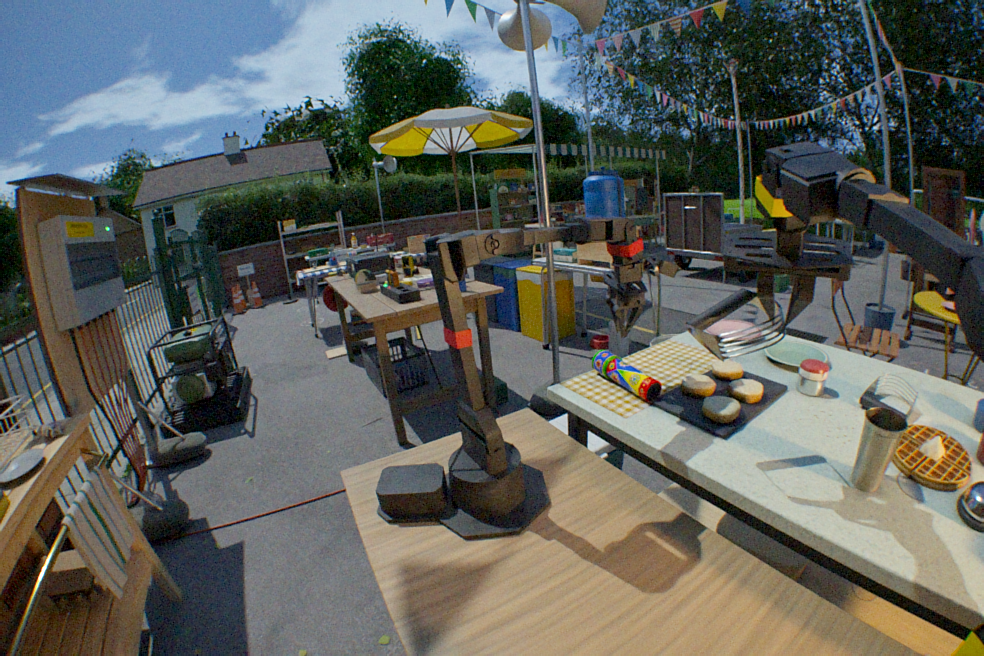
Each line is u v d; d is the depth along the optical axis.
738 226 5.270
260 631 0.950
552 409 2.137
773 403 0.645
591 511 0.602
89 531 0.589
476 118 3.810
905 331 2.433
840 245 0.331
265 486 1.721
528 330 3.463
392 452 1.976
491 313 4.029
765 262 0.364
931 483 0.320
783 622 0.328
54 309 1.017
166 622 0.895
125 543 0.734
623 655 0.354
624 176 11.728
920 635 0.377
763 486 0.455
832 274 0.332
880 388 0.595
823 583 0.667
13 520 0.364
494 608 0.447
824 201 0.228
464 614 0.441
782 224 0.337
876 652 0.222
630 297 0.670
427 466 0.686
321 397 2.690
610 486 0.653
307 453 2.003
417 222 8.545
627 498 0.617
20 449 0.591
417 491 0.620
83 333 1.265
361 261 2.758
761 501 0.430
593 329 3.499
